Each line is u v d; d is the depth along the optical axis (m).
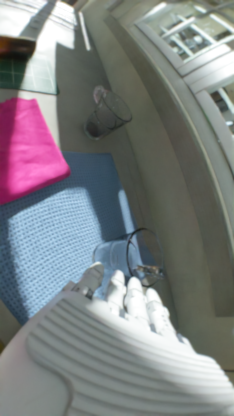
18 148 0.203
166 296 0.368
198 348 0.333
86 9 0.686
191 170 0.320
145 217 0.401
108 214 0.312
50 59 0.313
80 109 0.345
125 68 0.473
